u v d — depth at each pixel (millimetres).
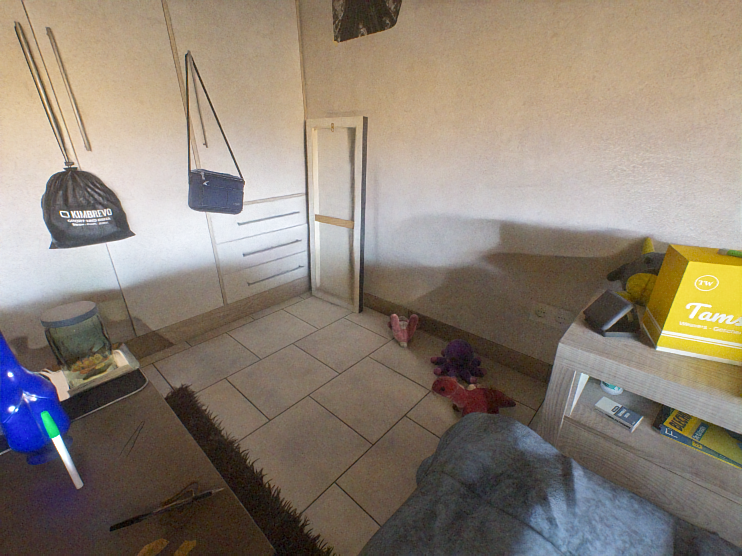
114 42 1230
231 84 1548
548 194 1180
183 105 1436
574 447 915
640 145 984
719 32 834
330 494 969
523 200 1241
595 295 1084
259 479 991
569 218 1158
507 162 1240
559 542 333
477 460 420
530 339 1380
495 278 1405
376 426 1189
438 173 1441
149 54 1310
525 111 1154
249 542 451
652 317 853
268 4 1579
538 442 461
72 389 712
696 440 818
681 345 786
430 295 1665
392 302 1861
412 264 1685
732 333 739
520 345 1418
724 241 928
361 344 1652
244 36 1538
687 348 783
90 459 571
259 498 941
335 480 1009
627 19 930
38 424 543
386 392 1343
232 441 1124
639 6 909
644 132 971
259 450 1107
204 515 484
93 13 1175
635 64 944
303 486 992
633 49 938
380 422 1205
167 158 1438
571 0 996
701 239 957
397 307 1833
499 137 1234
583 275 1180
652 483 811
